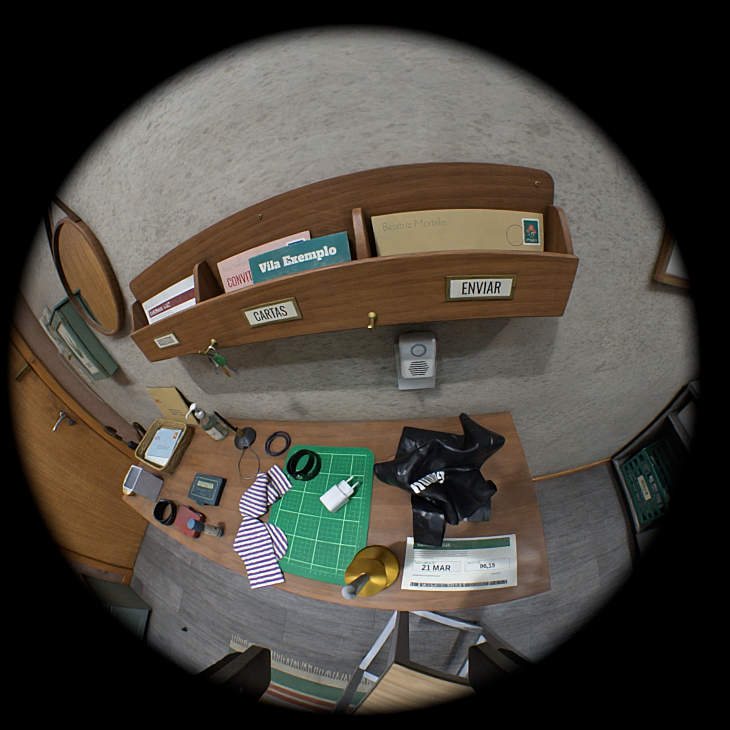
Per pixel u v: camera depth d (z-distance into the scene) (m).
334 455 0.483
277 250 0.256
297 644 0.514
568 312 0.265
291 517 0.386
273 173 0.196
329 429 0.544
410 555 0.296
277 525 0.375
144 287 0.307
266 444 0.538
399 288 0.221
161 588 0.661
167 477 0.497
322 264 0.256
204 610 0.610
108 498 0.781
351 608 0.655
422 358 0.331
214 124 0.137
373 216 0.222
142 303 0.336
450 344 0.355
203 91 0.096
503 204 0.181
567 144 0.101
